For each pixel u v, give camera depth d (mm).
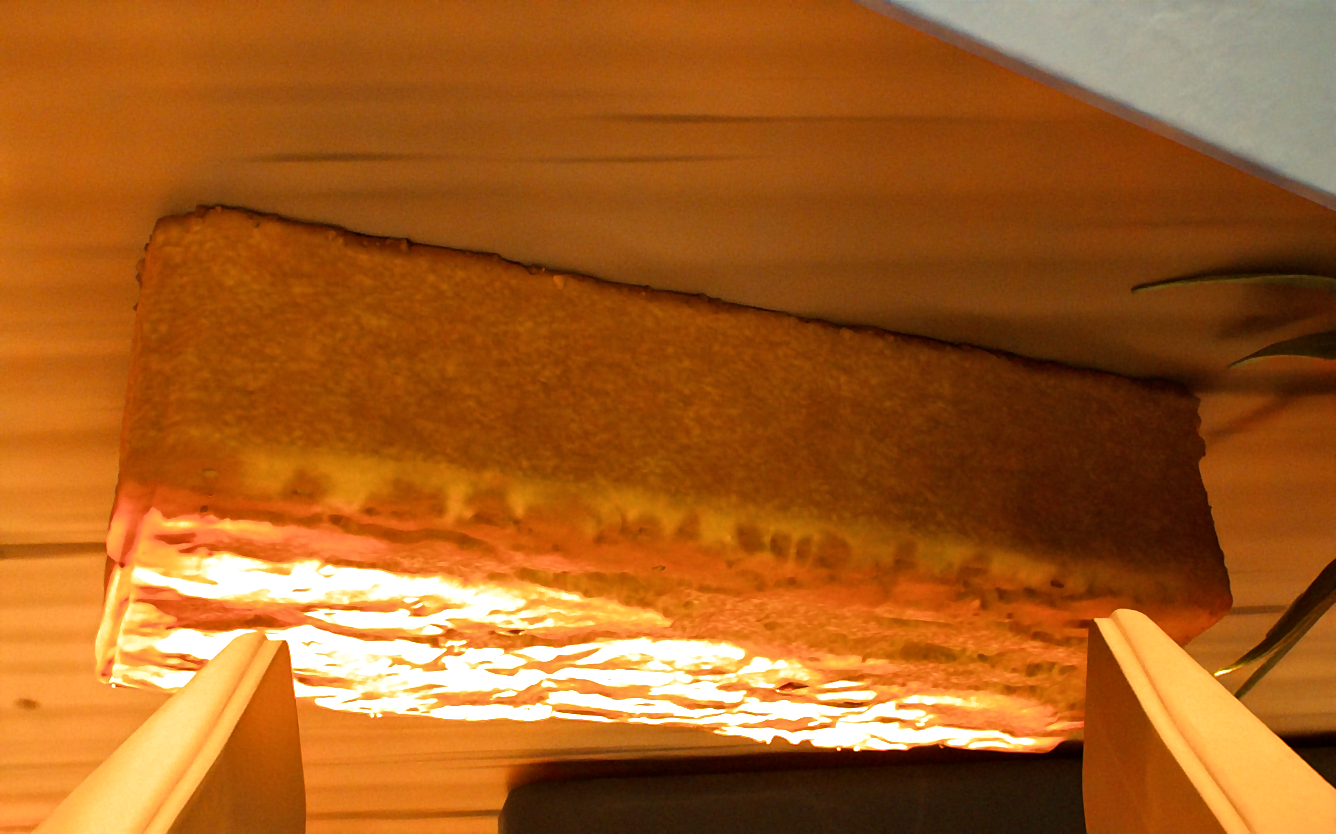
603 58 100
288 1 95
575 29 98
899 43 101
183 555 105
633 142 106
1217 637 171
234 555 106
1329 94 60
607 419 110
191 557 105
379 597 109
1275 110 60
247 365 102
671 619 116
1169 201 115
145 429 99
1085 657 126
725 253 116
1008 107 106
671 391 113
